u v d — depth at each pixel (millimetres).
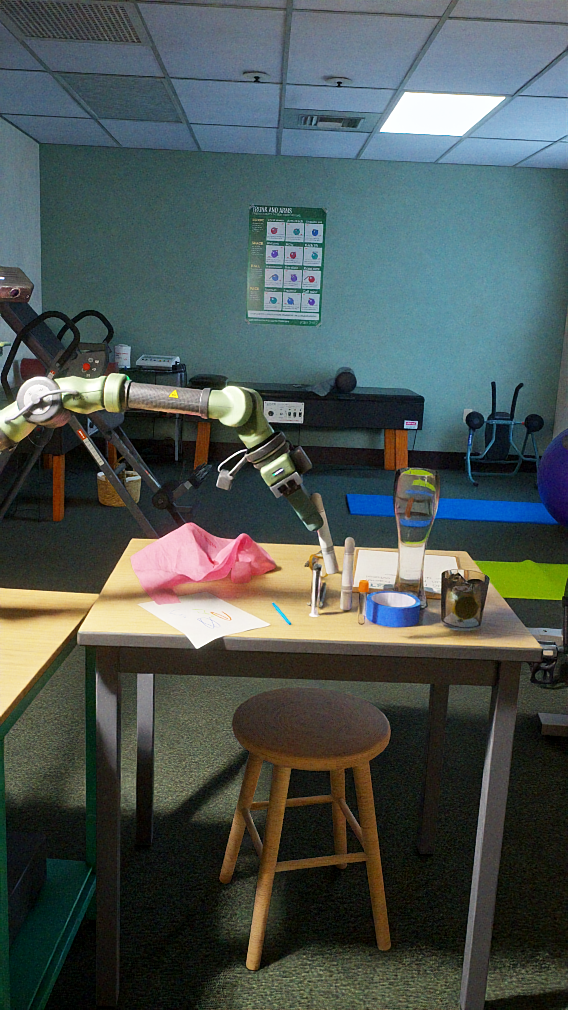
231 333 7283
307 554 1996
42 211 7053
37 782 2444
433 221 7108
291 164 6999
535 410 7457
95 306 7221
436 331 7301
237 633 1502
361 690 3122
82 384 1397
